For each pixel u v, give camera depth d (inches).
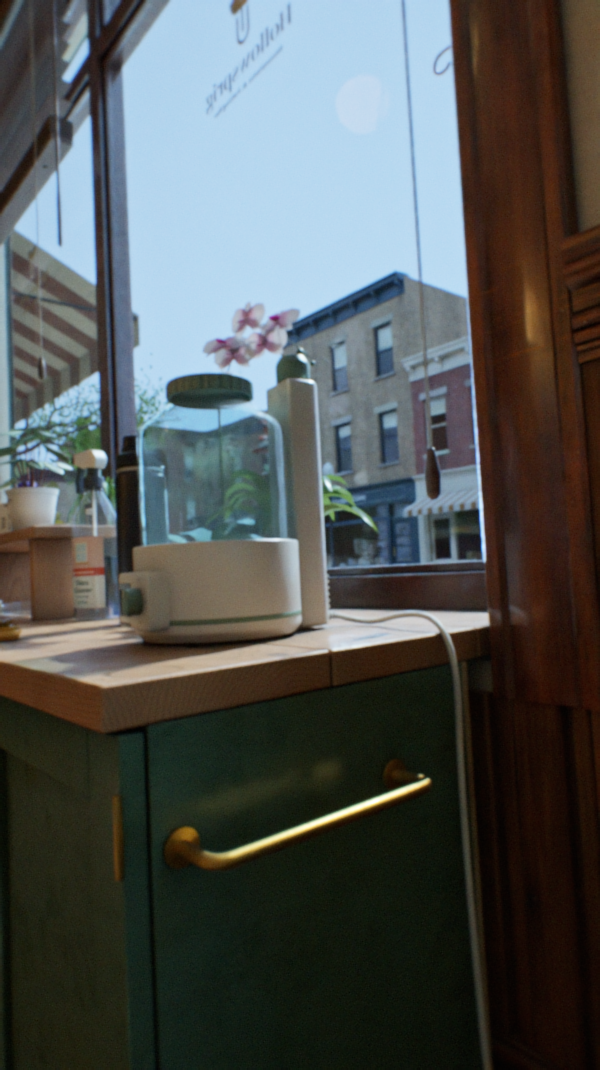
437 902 23.08
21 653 24.64
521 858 24.63
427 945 22.61
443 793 23.71
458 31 26.30
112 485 62.39
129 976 16.12
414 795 20.12
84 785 18.04
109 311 70.44
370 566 41.44
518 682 24.51
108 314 70.34
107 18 72.33
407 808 22.50
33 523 51.65
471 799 24.67
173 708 17.40
